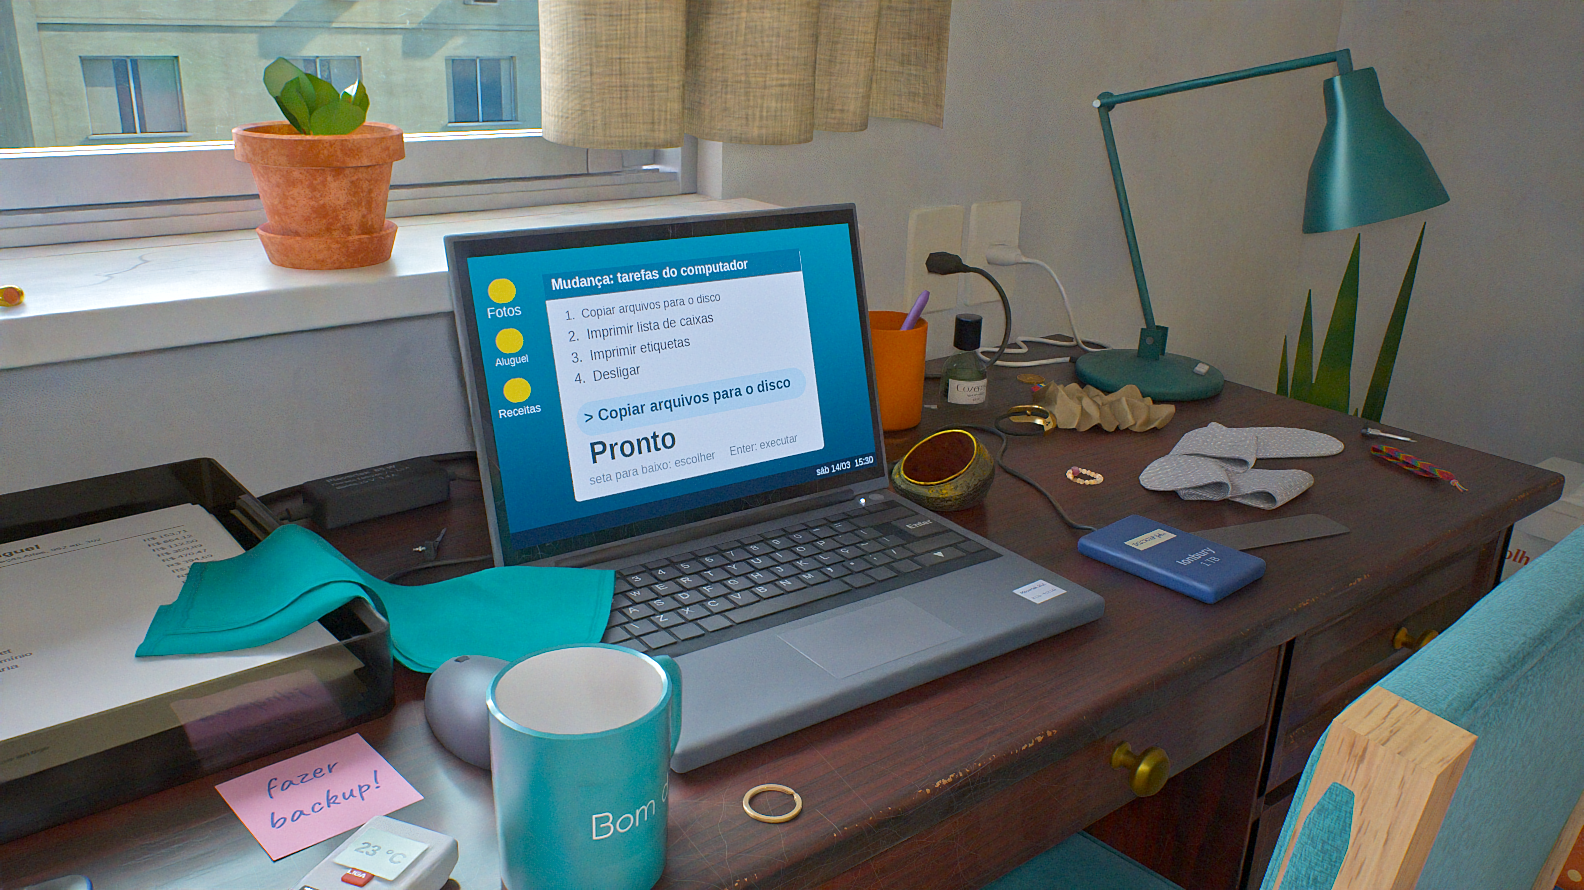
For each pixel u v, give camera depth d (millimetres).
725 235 904
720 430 905
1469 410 1785
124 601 759
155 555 820
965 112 1395
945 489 989
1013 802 760
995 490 1055
